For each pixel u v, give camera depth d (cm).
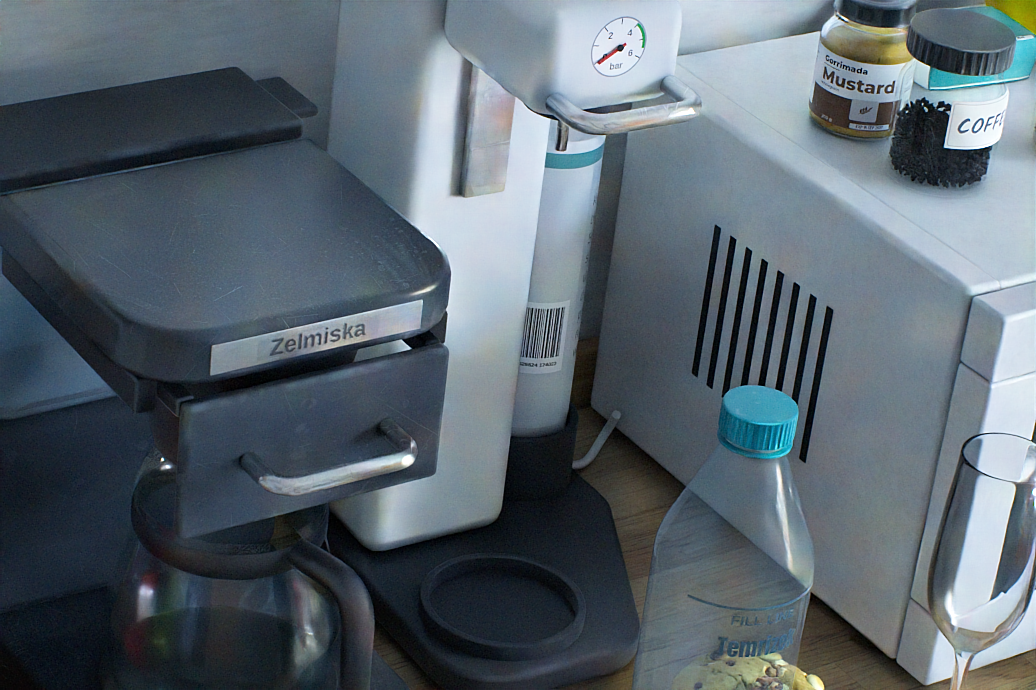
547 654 172.0
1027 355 165.1
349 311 145.9
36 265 149.1
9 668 163.7
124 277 145.5
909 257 168.2
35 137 156.1
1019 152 181.3
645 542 188.2
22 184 153.0
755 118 181.4
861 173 176.2
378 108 166.5
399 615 174.2
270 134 160.6
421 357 149.0
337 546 179.8
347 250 150.4
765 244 179.4
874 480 175.0
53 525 164.7
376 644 175.4
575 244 178.8
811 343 177.5
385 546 178.7
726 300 183.9
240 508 147.0
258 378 146.7
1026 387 166.4
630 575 184.7
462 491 179.6
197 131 158.8
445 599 176.0
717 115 181.3
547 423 184.9
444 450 177.1
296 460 147.6
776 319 180.0
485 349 174.9
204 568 153.5
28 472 161.9
